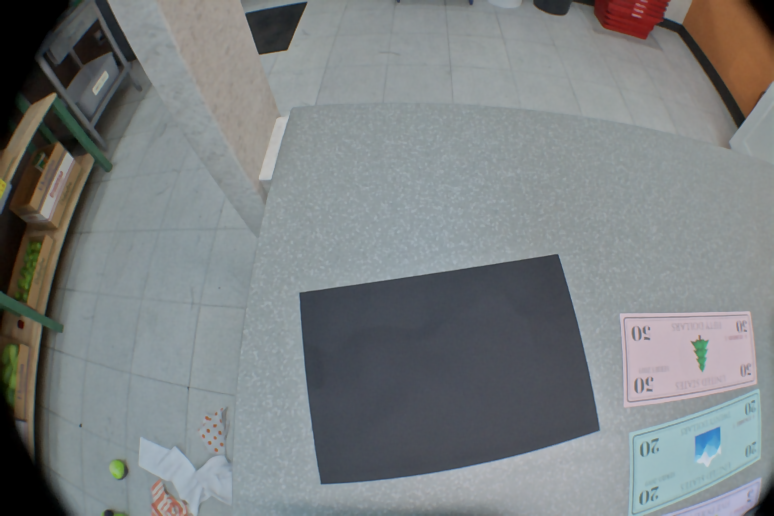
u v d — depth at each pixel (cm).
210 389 112.8
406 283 25.2
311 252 26.3
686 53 193.3
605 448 20.5
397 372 22.9
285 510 19.3
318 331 24.0
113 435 102.9
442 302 24.7
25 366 94.0
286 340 23.8
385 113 31.3
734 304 23.9
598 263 25.6
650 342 23.1
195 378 114.1
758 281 24.6
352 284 25.3
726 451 19.0
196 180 146.9
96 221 141.2
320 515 19.3
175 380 113.5
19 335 102.6
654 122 159.2
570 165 29.1
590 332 23.7
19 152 84.6
